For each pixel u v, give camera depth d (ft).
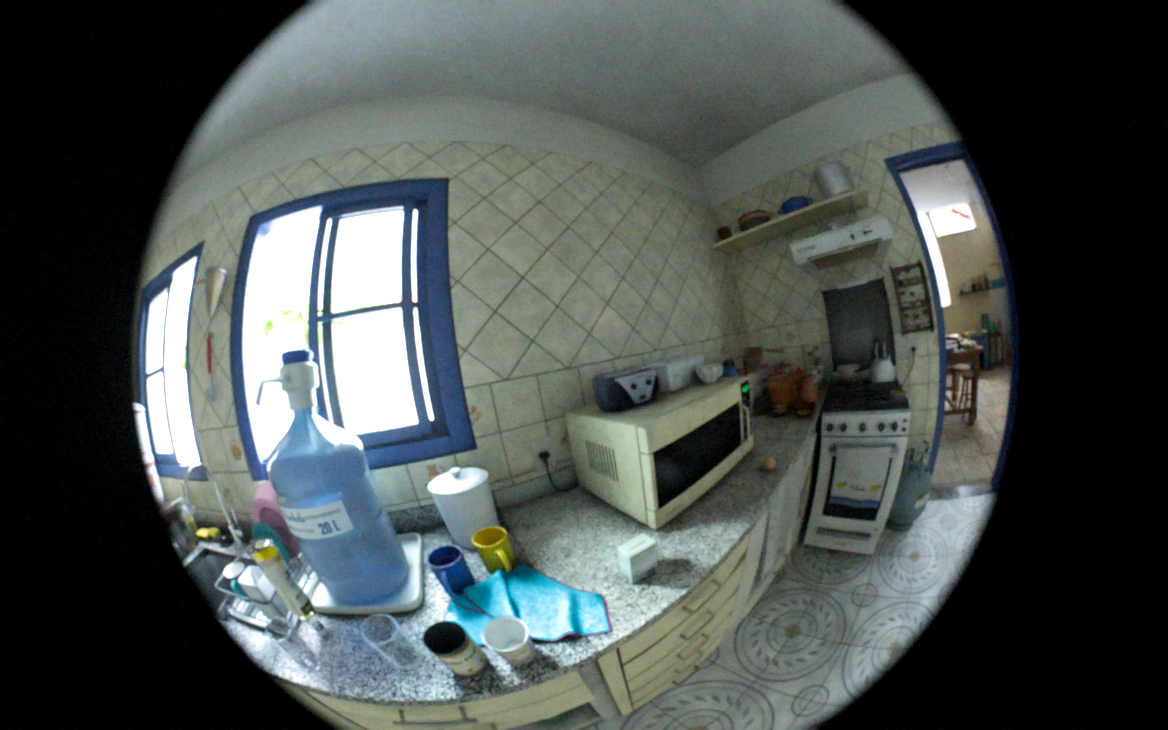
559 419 2.938
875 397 2.225
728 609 1.457
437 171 2.424
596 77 2.671
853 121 1.441
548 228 3.112
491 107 2.825
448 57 1.669
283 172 1.232
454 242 2.522
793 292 4.301
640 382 2.321
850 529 1.870
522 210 2.956
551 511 2.304
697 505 1.884
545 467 2.765
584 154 3.602
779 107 2.600
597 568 1.405
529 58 2.108
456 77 2.122
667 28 1.465
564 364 3.042
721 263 5.232
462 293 2.539
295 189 1.418
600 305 3.373
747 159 4.244
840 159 2.261
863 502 1.698
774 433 2.720
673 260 4.276
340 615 0.575
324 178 1.643
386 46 0.950
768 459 1.980
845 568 1.564
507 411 2.659
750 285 5.234
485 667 0.568
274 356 6.014
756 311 5.224
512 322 2.784
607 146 3.917
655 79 2.670
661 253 4.133
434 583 1.225
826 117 1.973
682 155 4.999
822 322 3.799
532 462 2.724
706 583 1.217
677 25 1.360
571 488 2.735
